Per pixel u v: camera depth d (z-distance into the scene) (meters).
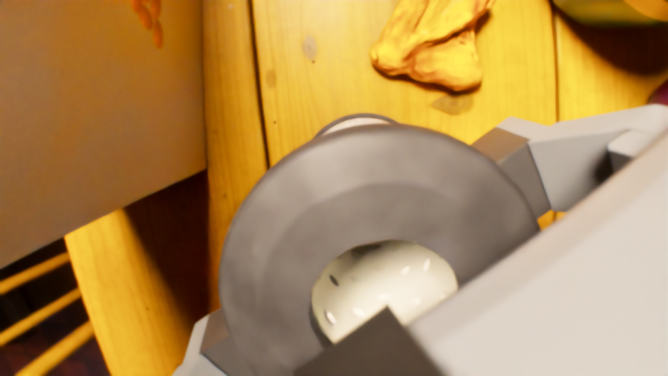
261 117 0.180
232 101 0.176
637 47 0.159
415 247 0.107
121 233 0.196
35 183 0.072
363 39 0.167
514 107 0.171
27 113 0.069
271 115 0.177
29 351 1.166
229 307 0.065
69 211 0.085
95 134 0.094
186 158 0.158
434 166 0.056
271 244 0.060
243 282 0.062
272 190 0.059
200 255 0.197
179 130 0.150
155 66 0.126
